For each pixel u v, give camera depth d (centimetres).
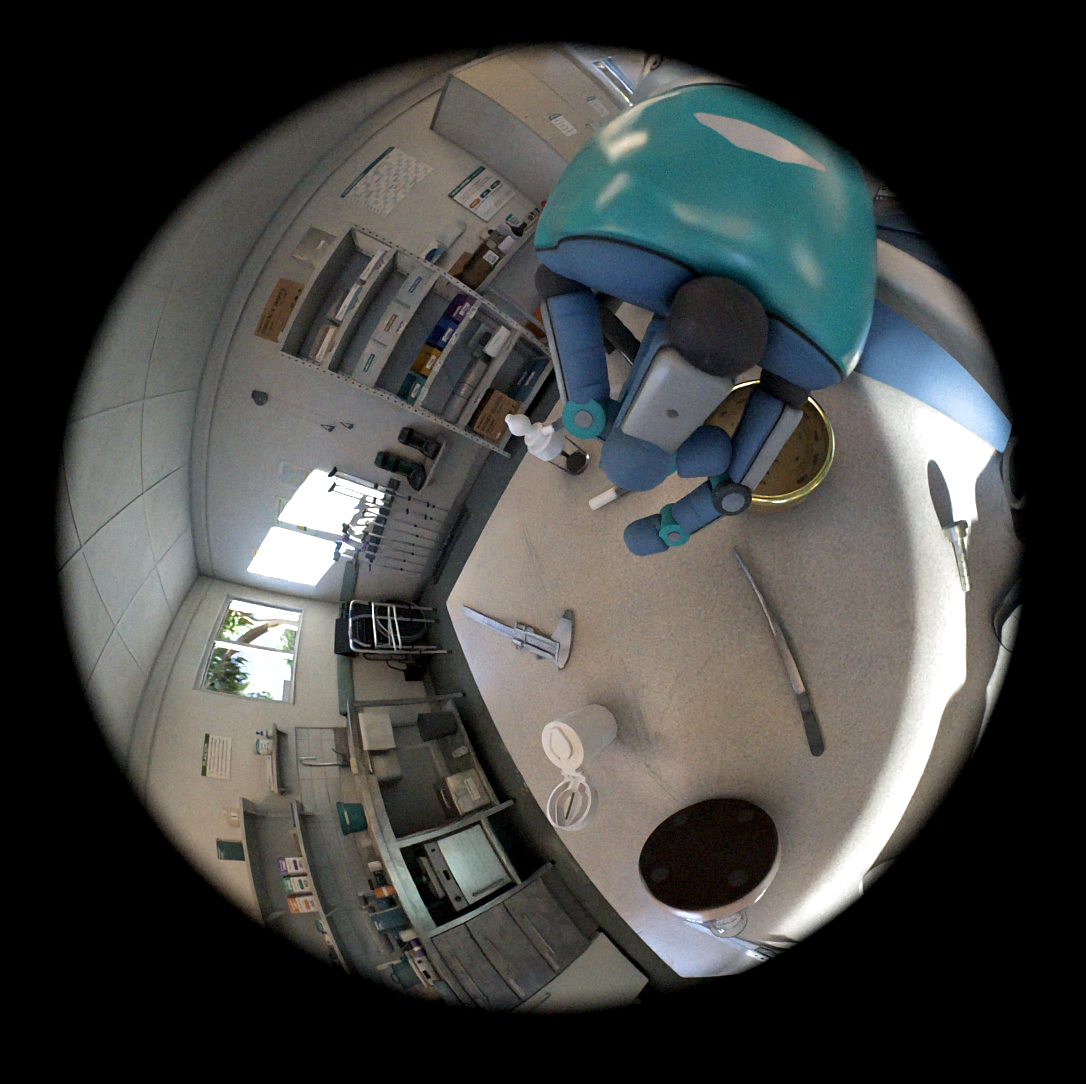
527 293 159.0
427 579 266.3
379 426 165.1
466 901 37.8
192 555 96.0
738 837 5.7
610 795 16.2
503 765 122.4
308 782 72.3
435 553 254.5
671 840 8.2
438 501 227.5
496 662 33.1
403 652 166.0
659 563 20.9
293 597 182.0
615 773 17.0
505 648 32.5
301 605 182.8
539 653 27.1
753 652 13.3
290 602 175.4
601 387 6.6
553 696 24.9
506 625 33.0
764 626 13.3
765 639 13.0
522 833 93.0
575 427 7.7
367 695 160.2
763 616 13.5
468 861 60.2
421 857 55.5
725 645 15.0
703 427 6.7
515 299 158.5
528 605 31.4
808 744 7.7
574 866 63.7
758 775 9.1
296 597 184.8
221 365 67.2
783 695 10.6
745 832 5.8
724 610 15.8
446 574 233.6
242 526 127.6
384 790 100.6
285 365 100.7
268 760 60.6
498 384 196.5
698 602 17.5
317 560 185.1
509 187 90.0
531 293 160.3
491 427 179.1
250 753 58.1
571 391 6.8
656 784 14.1
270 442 119.3
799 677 9.9
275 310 63.0
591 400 6.8
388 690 177.2
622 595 22.7
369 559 212.3
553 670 25.9
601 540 26.0
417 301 103.2
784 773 7.9
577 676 23.6
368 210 65.2
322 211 48.5
